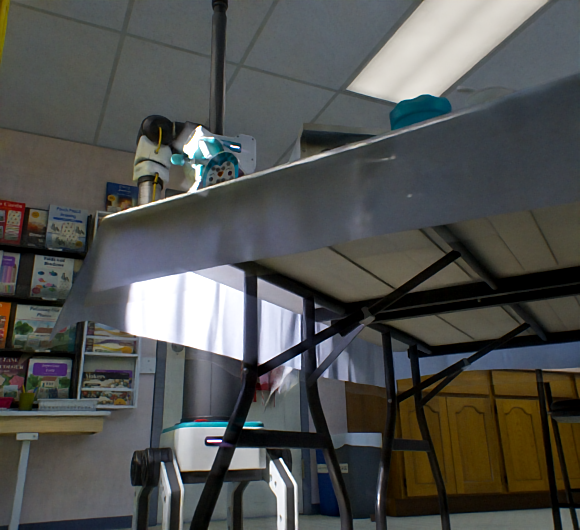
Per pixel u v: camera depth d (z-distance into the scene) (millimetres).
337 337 1907
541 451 3939
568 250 1215
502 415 3899
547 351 2058
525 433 3942
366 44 3066
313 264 1257
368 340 2068
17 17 2839
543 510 3768
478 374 3925
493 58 3209
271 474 1502
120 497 3344
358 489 3438
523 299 1453
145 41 3005
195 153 1346
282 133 3853
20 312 3391
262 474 1552
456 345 2152
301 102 3531
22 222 3539
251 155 1884
